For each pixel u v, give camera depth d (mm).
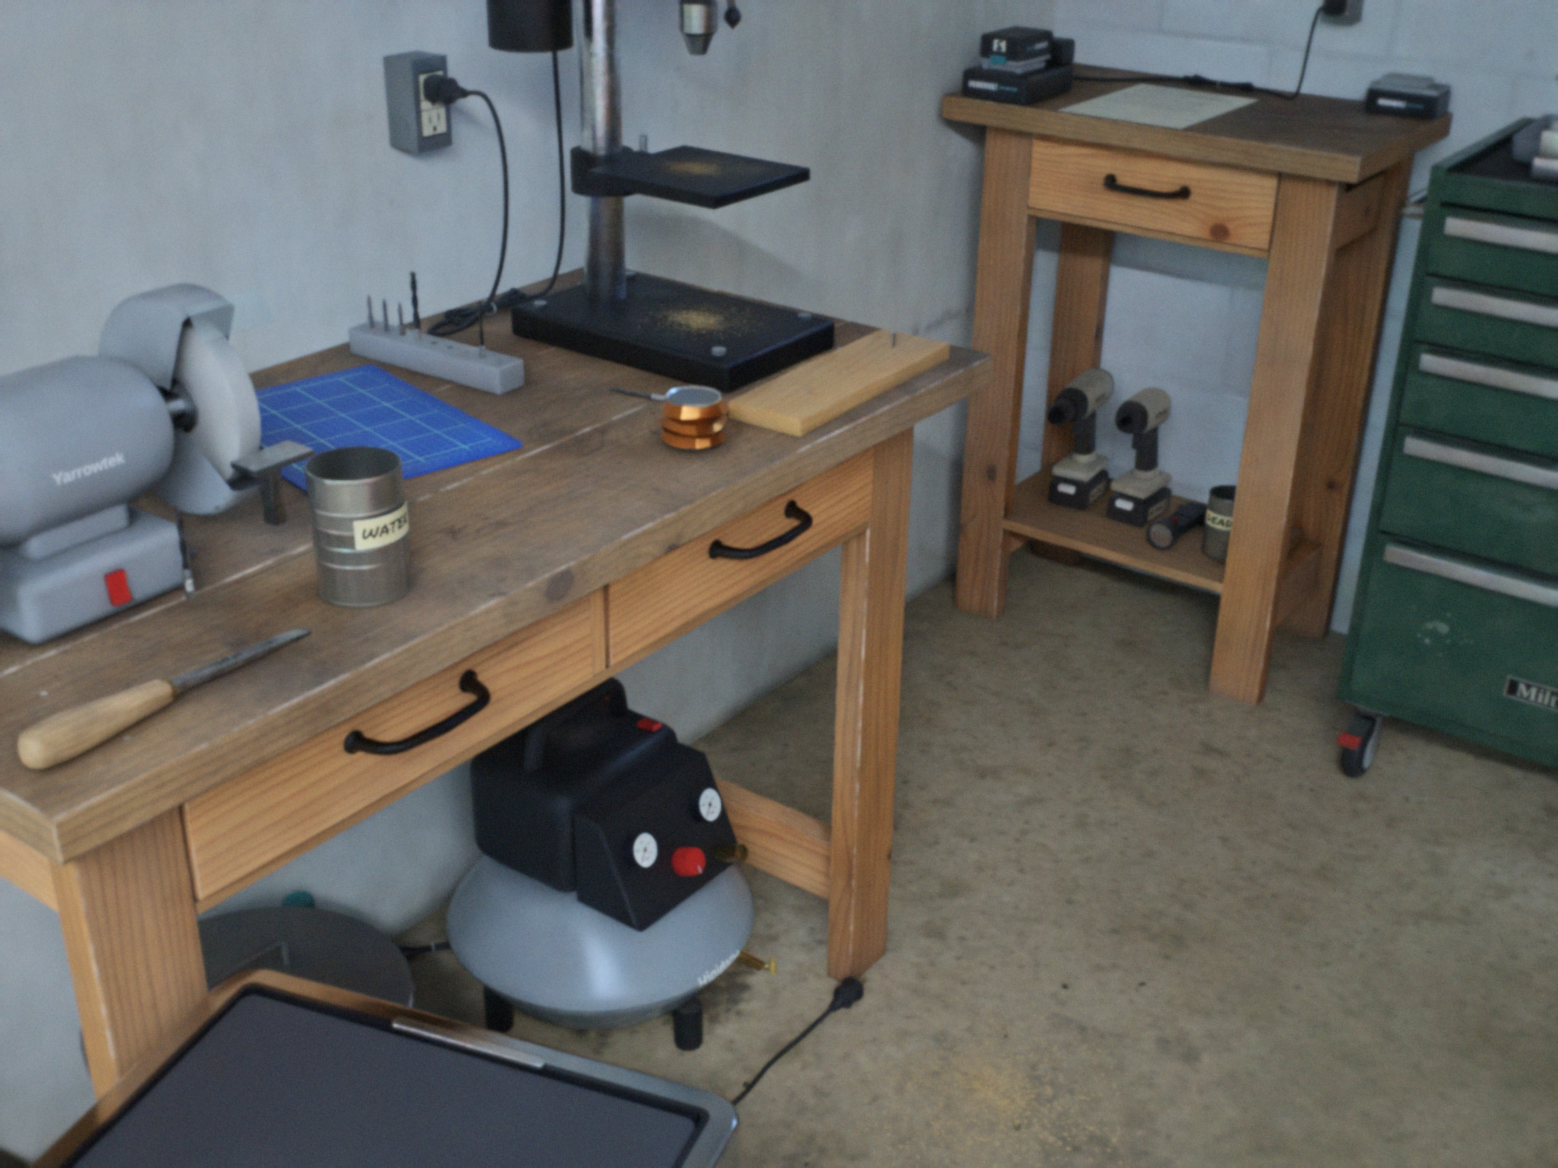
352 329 1949
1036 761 2821
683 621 1762
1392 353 2997
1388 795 2748
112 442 1347
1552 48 2684
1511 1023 2267
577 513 1581
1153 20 3047
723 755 2822
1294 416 2762
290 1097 1223
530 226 2223
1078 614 3290
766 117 2555
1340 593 3210
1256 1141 2071
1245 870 2561
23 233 1672
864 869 2251
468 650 1413
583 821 2020
